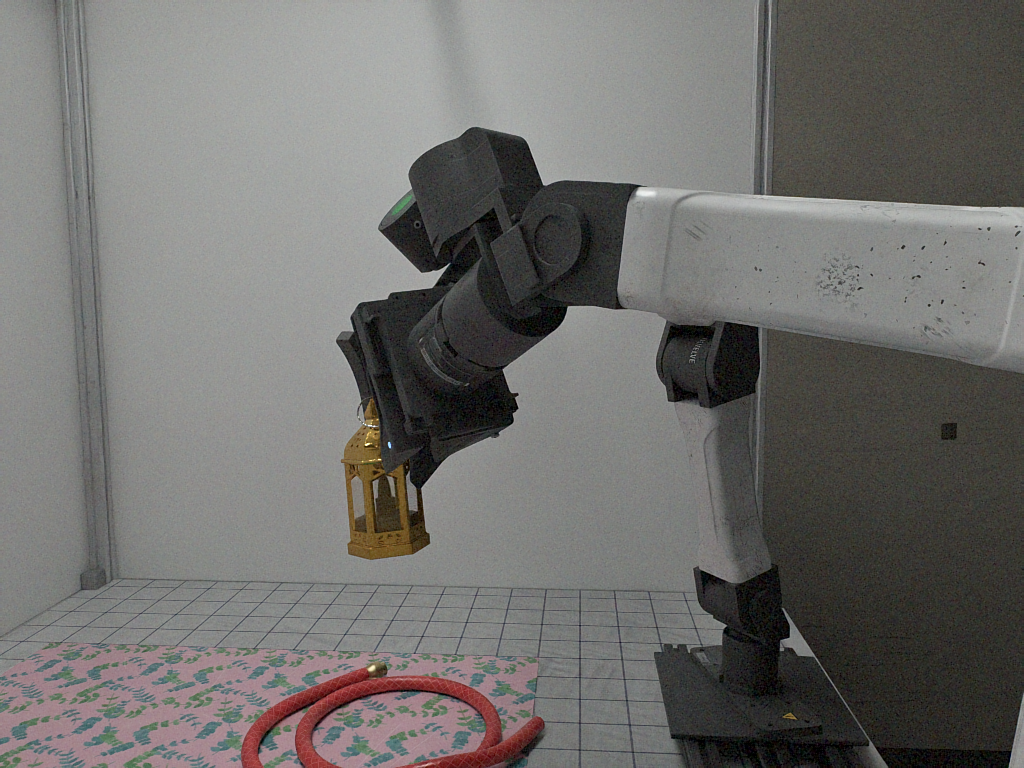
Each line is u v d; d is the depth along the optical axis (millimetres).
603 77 1262
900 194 2019
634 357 1305
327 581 1386
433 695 988
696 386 832
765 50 1218
